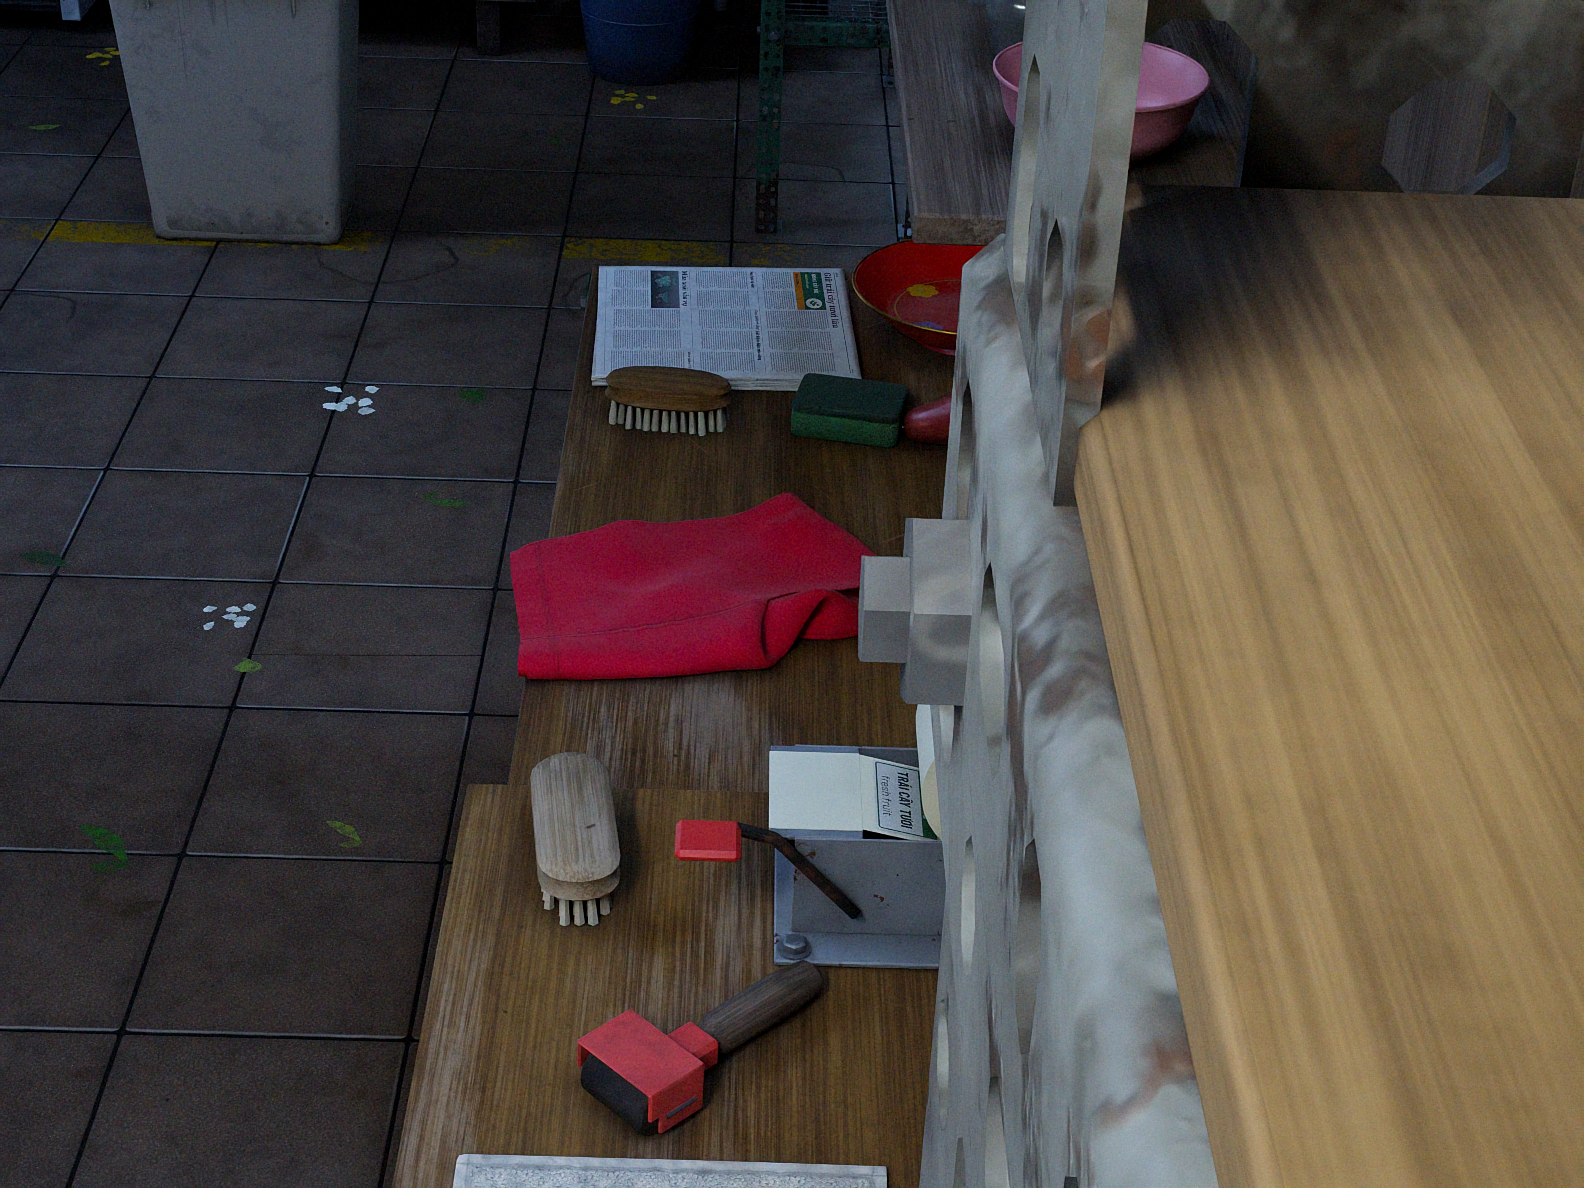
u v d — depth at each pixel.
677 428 2.109
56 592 3.250
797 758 1.489
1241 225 0.155
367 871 2.769
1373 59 0.158
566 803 1.491
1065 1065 0.105
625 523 1.954
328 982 2.606
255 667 3.115
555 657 1.771
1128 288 0.146
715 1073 1.359
